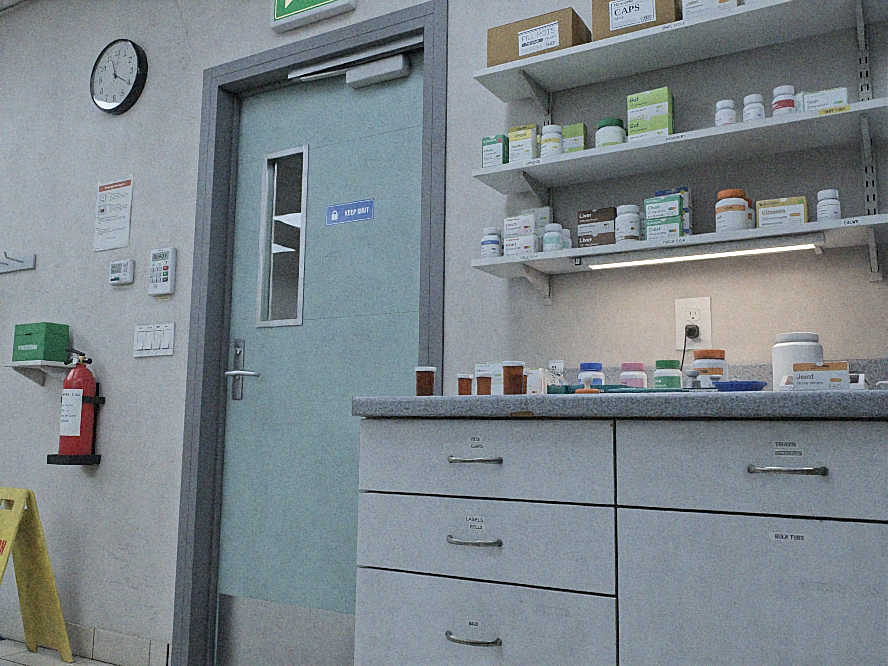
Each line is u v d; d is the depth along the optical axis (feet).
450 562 4.947
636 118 6.198
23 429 10.641
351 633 7.998
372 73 8.496
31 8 11.745
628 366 5.914
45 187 11.036
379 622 5.156
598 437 4.562
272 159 9.416
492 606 4.771
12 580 10.379
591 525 4.523
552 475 4.676
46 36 11.460
